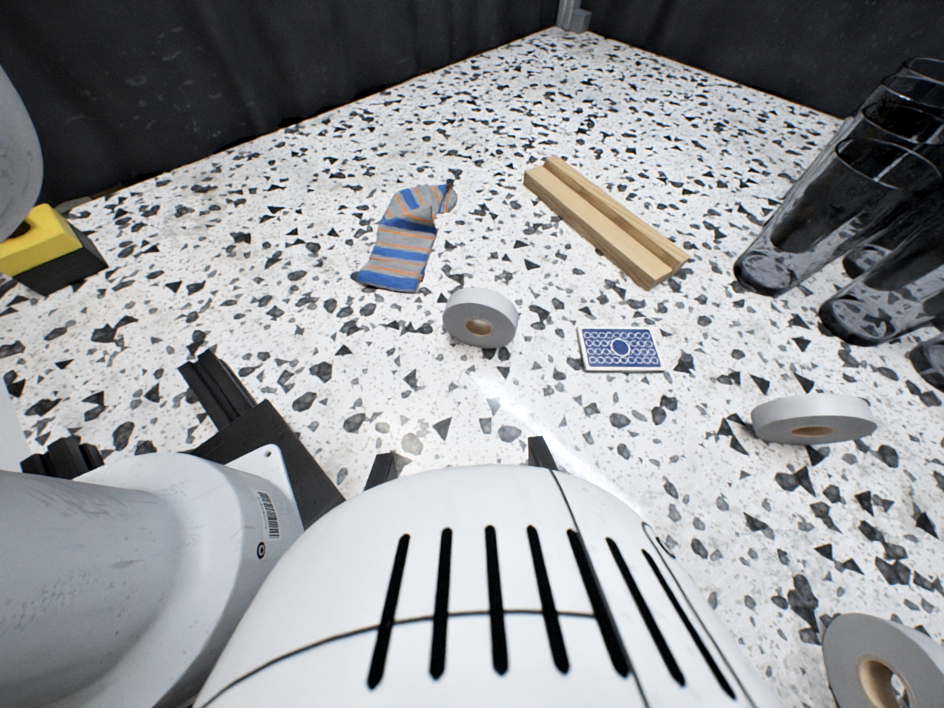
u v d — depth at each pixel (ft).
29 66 1.224
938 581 0.865
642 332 1.205
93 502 0.422
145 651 0.466
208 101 1.620
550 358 1.167
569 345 1.198
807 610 0.824
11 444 0.966
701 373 1.158
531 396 1.091
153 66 1.408
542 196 1.595
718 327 1.263
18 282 1.254
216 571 0.524
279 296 1.264
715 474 0.984
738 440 1.040
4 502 0.334
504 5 2.419
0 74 0.229
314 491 0.813
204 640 0.482
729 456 1.013
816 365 1.192
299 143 1.800
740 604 0.825
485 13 2.377
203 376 0.997
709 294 1.347
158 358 1.113
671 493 0.953
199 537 0.539
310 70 1.839
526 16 2.656
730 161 1.862
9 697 0.336
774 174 1.811
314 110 1.965
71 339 1.138
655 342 1.185
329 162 1.720
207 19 1.428
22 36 1.169
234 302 1.242
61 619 0.355
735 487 0.967
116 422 0.999
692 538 0.896
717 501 0.946
